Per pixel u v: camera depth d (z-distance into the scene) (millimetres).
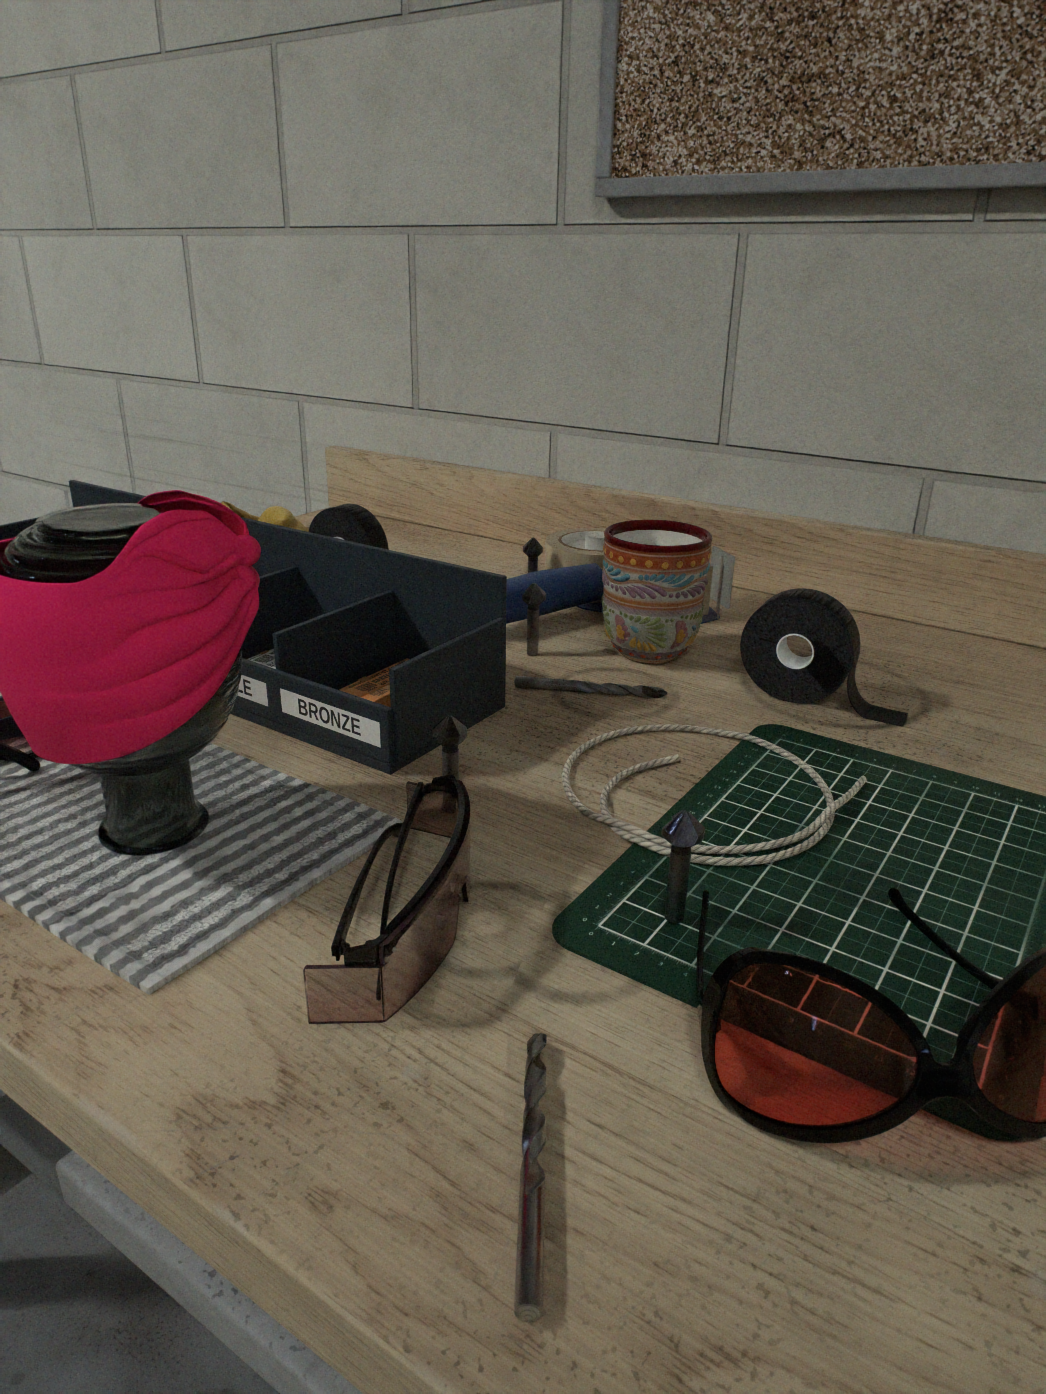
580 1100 380
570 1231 328
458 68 997
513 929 476
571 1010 425
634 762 639
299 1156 354
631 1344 294
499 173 1010
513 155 995
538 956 458
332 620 686
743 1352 292
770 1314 303
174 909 481
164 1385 910
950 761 647
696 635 861
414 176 1070
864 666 799
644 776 621
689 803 587
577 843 548
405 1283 310
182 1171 347
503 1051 403
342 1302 305
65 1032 409
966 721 705
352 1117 370
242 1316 347
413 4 1002
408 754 624
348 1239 324
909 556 880
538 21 934
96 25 1270
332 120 1108
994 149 748
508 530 1131
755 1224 331
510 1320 300
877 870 524
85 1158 392
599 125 913
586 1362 289
